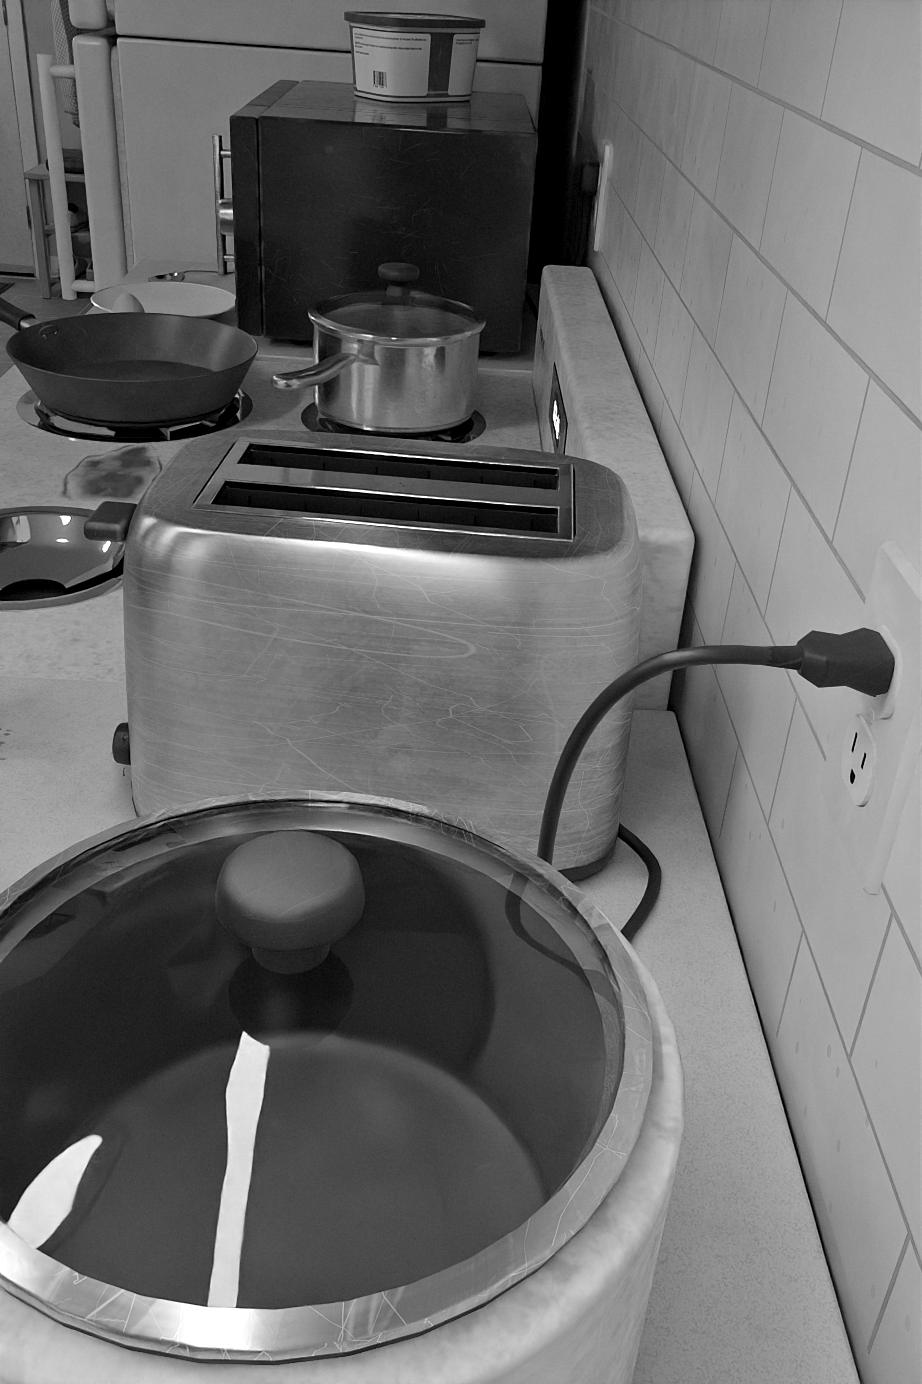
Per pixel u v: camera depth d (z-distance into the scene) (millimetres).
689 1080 559
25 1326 288
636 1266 323
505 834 641
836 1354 454
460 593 578
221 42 1768
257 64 1776
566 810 637
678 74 988
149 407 1215
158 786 653
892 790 444
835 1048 504
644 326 1086
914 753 434
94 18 1750
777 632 618
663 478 856
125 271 1925
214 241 1896
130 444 1220
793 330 619
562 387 1105
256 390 1388
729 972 620
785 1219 500
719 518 758
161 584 594
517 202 1424
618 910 656
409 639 590
